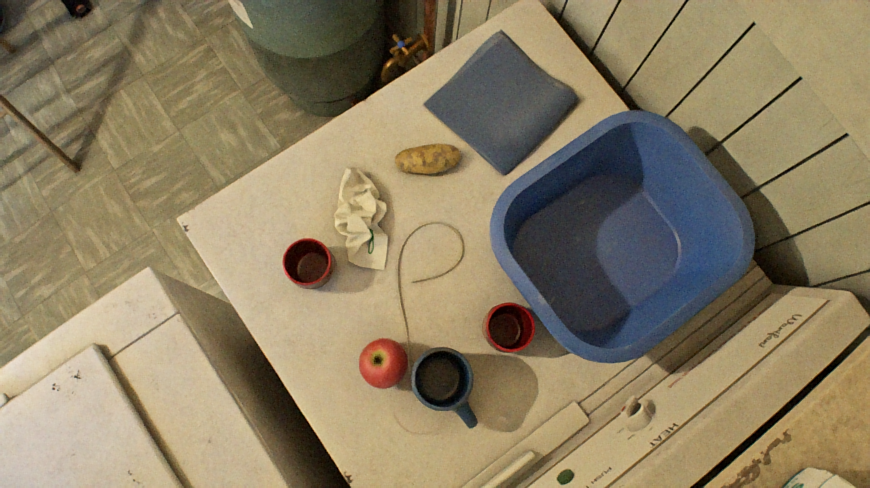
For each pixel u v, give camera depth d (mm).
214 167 1918
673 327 801
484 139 975
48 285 1819
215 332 1045
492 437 888
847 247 810
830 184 773
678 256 952
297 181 964
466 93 1000
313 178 966
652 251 953
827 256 857
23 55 1984
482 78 1007
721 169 954
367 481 870
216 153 1928
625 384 911
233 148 1933
